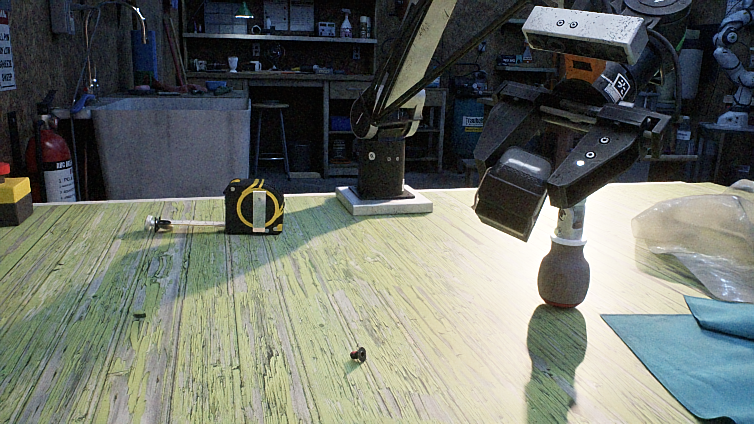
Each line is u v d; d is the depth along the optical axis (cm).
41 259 62.6
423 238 74.8
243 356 43.8
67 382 39.3
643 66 45.7
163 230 74.7
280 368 42.3
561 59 558.7
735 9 497.2
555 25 42.7
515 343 47.2
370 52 530.3
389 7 530.1
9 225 74.0
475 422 36.6
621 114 41.5
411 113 87.6
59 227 74.4
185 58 481.6
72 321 48.4
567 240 52.2
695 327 50.7
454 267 64.6
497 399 39.2
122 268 60.9
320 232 76.0
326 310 52.4
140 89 234.8
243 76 459.5
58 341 44.9
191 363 42.5
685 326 50.8
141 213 82.3
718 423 36.8
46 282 56.4
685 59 518.3
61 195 143.0
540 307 54.5
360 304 54.0
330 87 478.3
